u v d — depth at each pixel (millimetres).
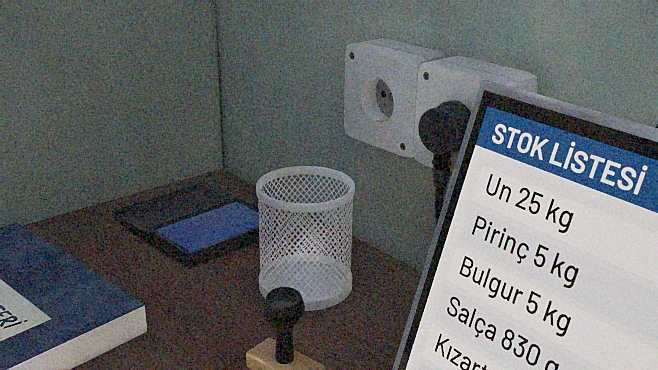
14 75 724
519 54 559
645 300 346
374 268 684
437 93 570
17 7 707
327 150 764
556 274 382
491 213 415
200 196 820
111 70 790
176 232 715
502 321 405
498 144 414
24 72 730
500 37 568
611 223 361
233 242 705
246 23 815
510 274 403
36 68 736
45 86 748
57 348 527
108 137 812
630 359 349
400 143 615
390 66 601
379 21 661
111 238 732
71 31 748
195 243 695
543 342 385
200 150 898
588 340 366
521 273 397
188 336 582
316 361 532
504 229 408
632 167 355
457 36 599
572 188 378
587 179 372
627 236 354
